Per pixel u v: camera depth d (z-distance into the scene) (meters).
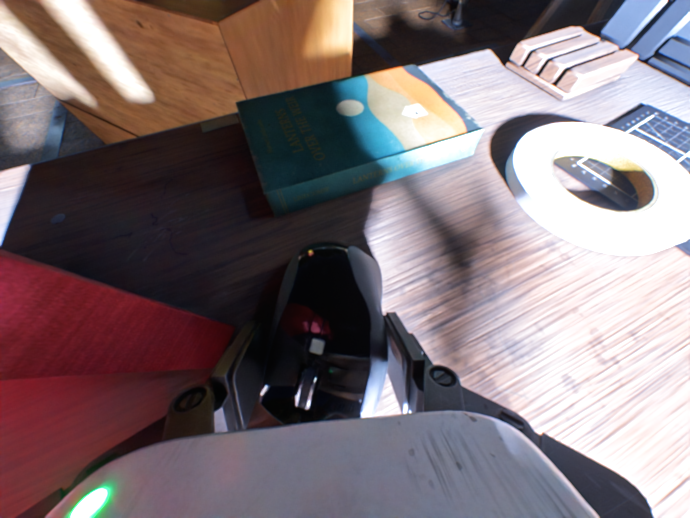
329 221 0.180
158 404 0.125
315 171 0.172
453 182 0.199
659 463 0.112
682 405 0.123
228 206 0.188
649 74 0.279
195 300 0.151
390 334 0.107
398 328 0.104
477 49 1.849
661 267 0.161
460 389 0.074
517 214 0.183
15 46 0.681
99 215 0.184
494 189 0.195
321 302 0.112
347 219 0.181
